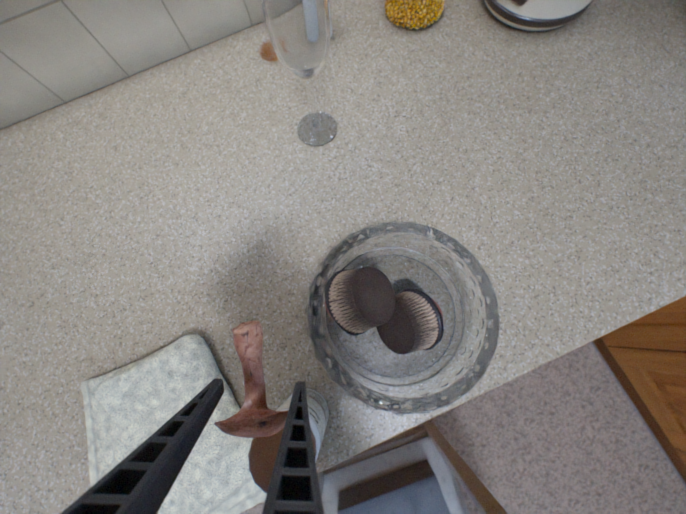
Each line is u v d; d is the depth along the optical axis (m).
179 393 0.295
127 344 0.345
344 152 0.388
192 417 0.117
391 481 0.846
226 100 0.422
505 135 0.379
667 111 0.372
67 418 0.329
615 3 0.418
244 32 0.451
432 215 0.359
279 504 0.083
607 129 0.371
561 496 1.033
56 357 0.347
